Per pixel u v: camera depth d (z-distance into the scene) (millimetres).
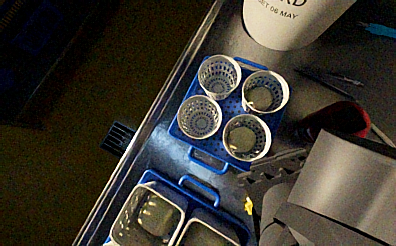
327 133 77
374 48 419
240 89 424
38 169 1350
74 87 1480
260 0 345
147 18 1562
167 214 335
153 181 380
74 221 1235
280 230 111
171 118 433
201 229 327
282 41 407
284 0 308
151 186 334
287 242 100
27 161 1374
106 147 1399
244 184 185
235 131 359
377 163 58
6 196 1328
